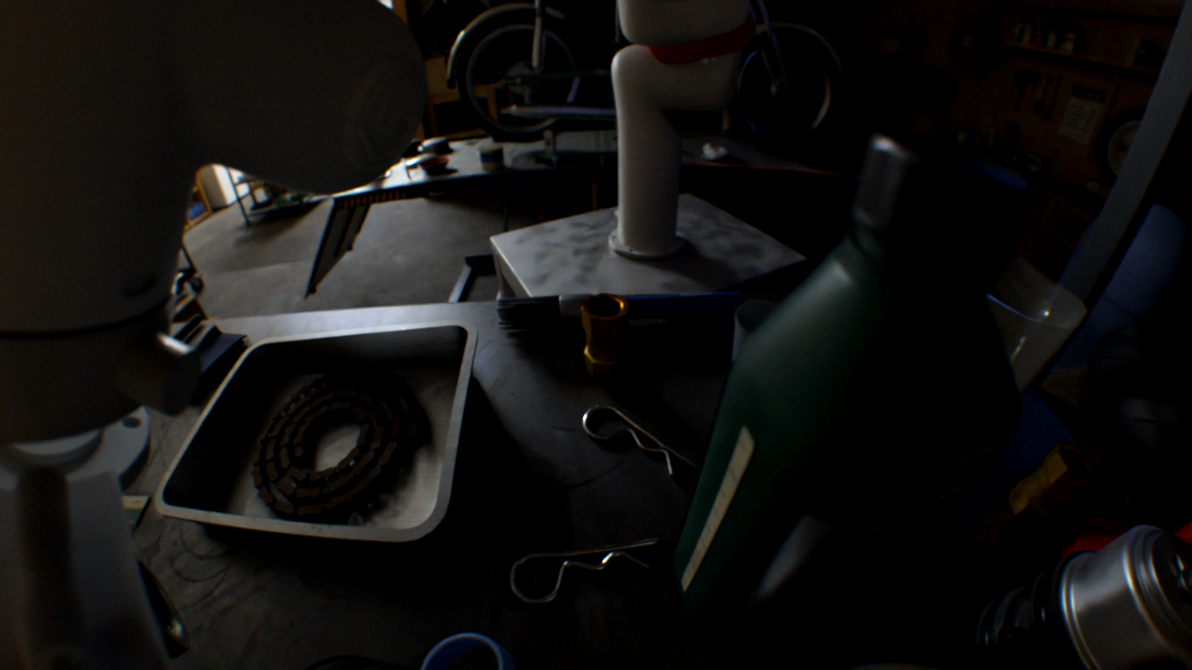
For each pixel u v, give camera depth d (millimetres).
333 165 109
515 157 1524
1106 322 766
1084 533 168
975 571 187
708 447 150
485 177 1368
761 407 104
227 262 2660
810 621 187
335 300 2076
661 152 536
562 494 265
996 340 74
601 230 716
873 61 2548
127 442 75
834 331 85
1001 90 1704
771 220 2791
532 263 628
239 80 61
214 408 257
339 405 302
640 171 556
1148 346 316
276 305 2068
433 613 196
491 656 179
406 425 304
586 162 1421
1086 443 322
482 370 359
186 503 205
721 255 642
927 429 76
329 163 107
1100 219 265
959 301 65
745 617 148
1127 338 319
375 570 213
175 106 51
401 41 106
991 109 1829
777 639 181
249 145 77
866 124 2742
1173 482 196
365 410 314
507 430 307
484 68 3912
